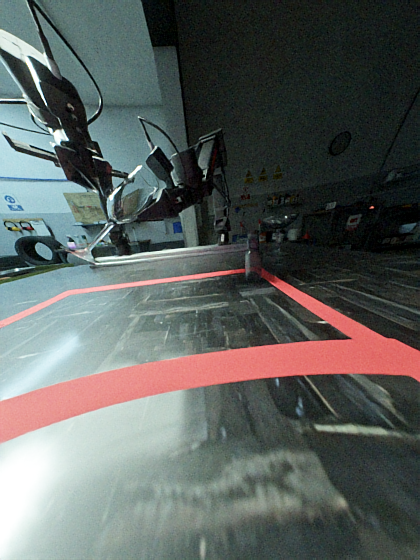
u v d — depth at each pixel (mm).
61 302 343
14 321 289
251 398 118
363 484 90
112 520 87
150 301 293
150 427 111
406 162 3079
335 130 2824
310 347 157
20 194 2886
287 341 165
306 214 3161
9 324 282
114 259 683
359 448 99
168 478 92
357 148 2937
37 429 126
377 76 2683
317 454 96
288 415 109
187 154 307
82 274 586
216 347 166
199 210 2438
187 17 2356
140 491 91
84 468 103
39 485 103
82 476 100
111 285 417
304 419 108
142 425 113
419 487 92
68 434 118
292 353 151
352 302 226
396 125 2891
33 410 138
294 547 78
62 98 258
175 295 307
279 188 3046
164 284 378
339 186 3115
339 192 3151
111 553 82
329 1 2435
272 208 3164
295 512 83
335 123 2795
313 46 2518
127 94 2382
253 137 2753
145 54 1982
